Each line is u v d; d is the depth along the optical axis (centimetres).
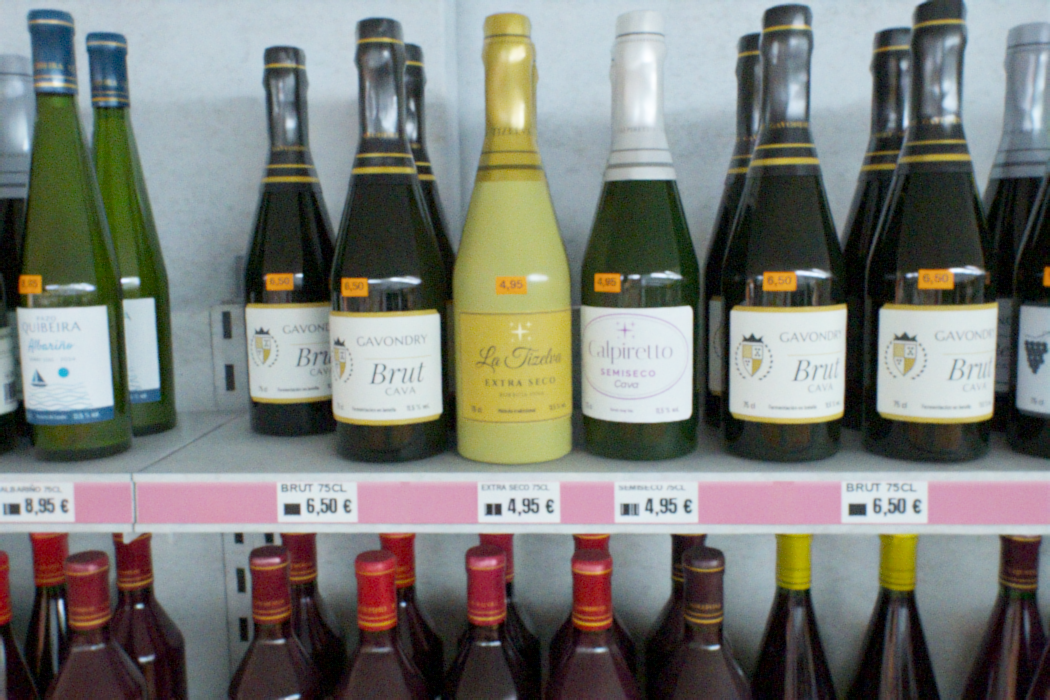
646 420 67.2
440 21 91.3
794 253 64.9
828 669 80.7
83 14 93.2
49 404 69.8
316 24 92.0
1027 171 73.5
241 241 95.0
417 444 68.8
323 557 91.9
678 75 100.2
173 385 81.6
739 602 89.9
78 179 69.9
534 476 65.2
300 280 76.4
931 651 89.4
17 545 93.6
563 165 102.0
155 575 93.2
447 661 92.4
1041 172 73.3
